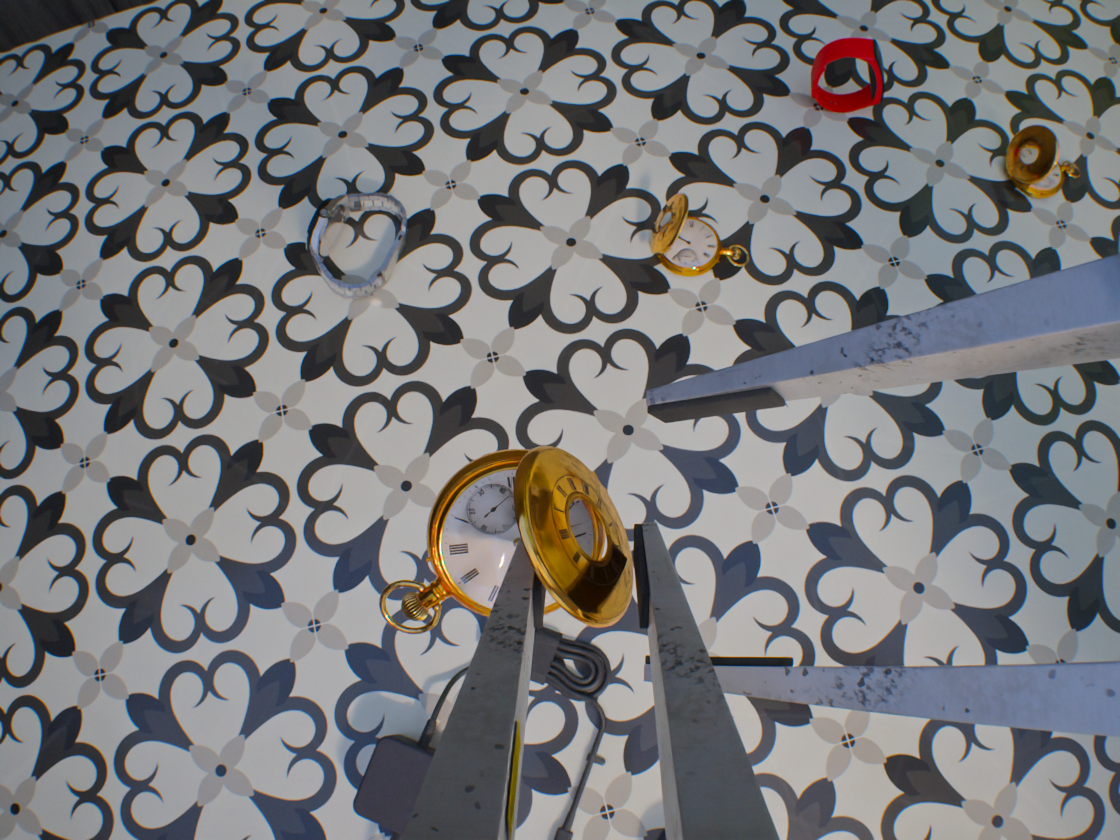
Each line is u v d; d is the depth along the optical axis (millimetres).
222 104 648
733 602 497
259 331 572
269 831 458
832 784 458
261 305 579
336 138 629
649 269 579
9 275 599
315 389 555
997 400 537
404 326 569
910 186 598
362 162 620
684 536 513
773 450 530
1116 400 534
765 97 631
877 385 178
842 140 614
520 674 147
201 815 461
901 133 616
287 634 498
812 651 485
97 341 575
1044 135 560
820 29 656
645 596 178
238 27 679
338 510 525
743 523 514
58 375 566
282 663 492
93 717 482
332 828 458
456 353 561
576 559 186
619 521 214
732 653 487
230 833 457
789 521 513
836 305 565
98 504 531
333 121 636
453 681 480
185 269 593
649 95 634
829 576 501
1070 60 643
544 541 180
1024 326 149
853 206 593
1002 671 137
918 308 562
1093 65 641
